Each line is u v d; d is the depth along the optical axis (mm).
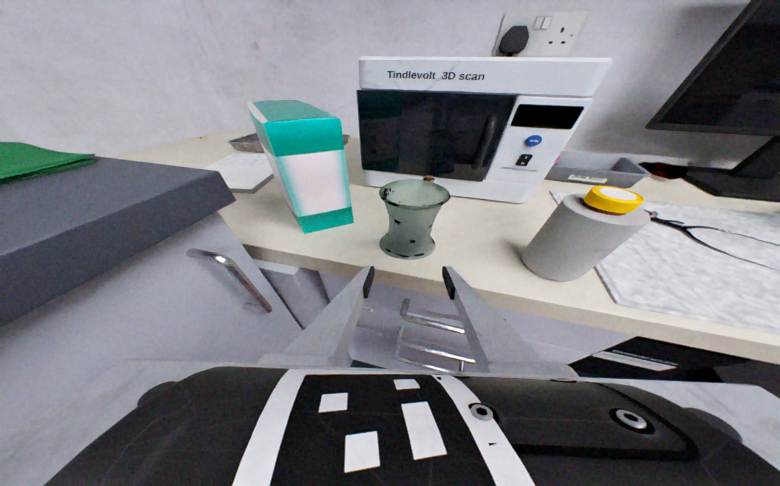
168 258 193
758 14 325
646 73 491
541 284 252
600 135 591
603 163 530
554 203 405
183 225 174
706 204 409
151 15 579
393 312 397
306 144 237
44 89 462
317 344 83
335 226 334
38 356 139
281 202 395
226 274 254
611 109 548
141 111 607
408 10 510
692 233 329
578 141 613
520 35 472
